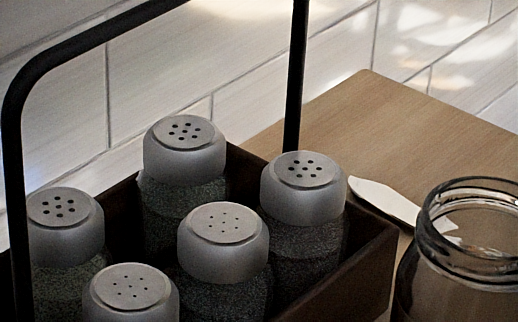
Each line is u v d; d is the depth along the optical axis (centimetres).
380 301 65.6
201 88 88.3
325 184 60.0
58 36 74.6
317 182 59.9
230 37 88.6
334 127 81.3
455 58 119.0
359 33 102.7
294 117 63.8
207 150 62.0
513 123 137.4
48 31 73.6
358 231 65.3
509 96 133.5
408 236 72.3
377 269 63.7
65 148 79.2
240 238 56.1
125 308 51.9
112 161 83.7
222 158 63.0
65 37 75.0
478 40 121.6
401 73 111.4
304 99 100.0
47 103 76.1
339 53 101.4
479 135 81.5
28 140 76.1
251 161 68.3
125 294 52.6
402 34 108.6
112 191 65.2
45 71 47.7
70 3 74.2
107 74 79.9
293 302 58.7
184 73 86.0
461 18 116.6
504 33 125.9
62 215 56.8
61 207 57.3
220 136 63.0
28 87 47.3
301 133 80.5
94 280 53.3
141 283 53.2
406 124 82.1
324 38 98.7
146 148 62.5
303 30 61.1
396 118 82.6
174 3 52.3
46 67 47.6
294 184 59.7
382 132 81.1
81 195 58.1
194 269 56.4
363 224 64.8
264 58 93.1
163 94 85.1
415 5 108.4
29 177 77.5
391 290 68.3
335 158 78.4
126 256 68.2
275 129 80.8
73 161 80.4
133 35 80.1
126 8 78.4
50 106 76.5
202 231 56.4
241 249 55.9
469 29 119.0
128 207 66.6
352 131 81.0
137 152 85.5
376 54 106.4
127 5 78.4
